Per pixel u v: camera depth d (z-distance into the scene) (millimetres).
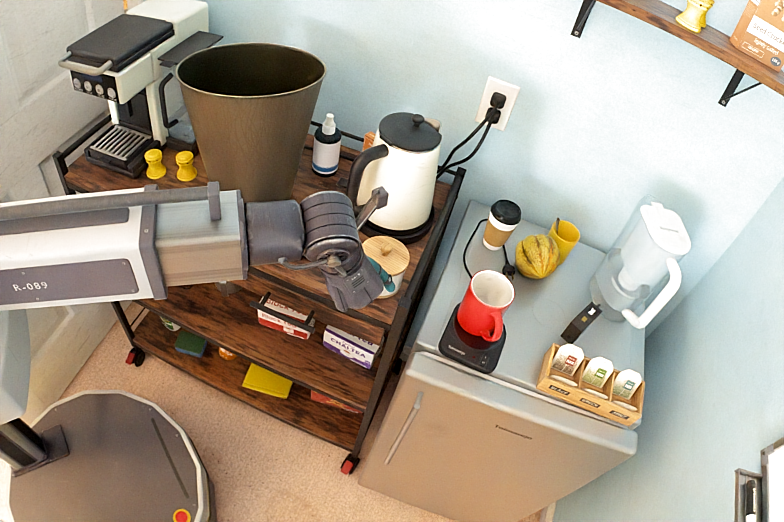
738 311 880
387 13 943
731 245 996
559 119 975
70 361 1424
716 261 1047
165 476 1130
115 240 451
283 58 888
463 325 873
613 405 793
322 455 1503
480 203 1151
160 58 890
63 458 1080
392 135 859
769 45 629
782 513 504
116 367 1546
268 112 775
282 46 872
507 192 1150
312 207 557
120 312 1373
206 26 1016
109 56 779
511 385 860
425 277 1372
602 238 1137
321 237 540
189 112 796
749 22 620
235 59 875
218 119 771
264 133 807
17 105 904
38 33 878
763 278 822
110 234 455
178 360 1478
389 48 999
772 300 768
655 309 831
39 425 1118
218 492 1352
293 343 1237
